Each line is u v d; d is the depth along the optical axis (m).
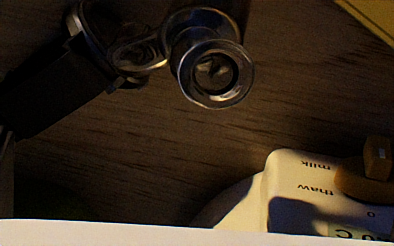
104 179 0.513
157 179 0.508
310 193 0.431
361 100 0.480
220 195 0.487
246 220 0.442
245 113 0.491
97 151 0.509
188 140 0.500
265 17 0.475
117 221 0.519
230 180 0.502
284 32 0.476
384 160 0.423
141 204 0.514
